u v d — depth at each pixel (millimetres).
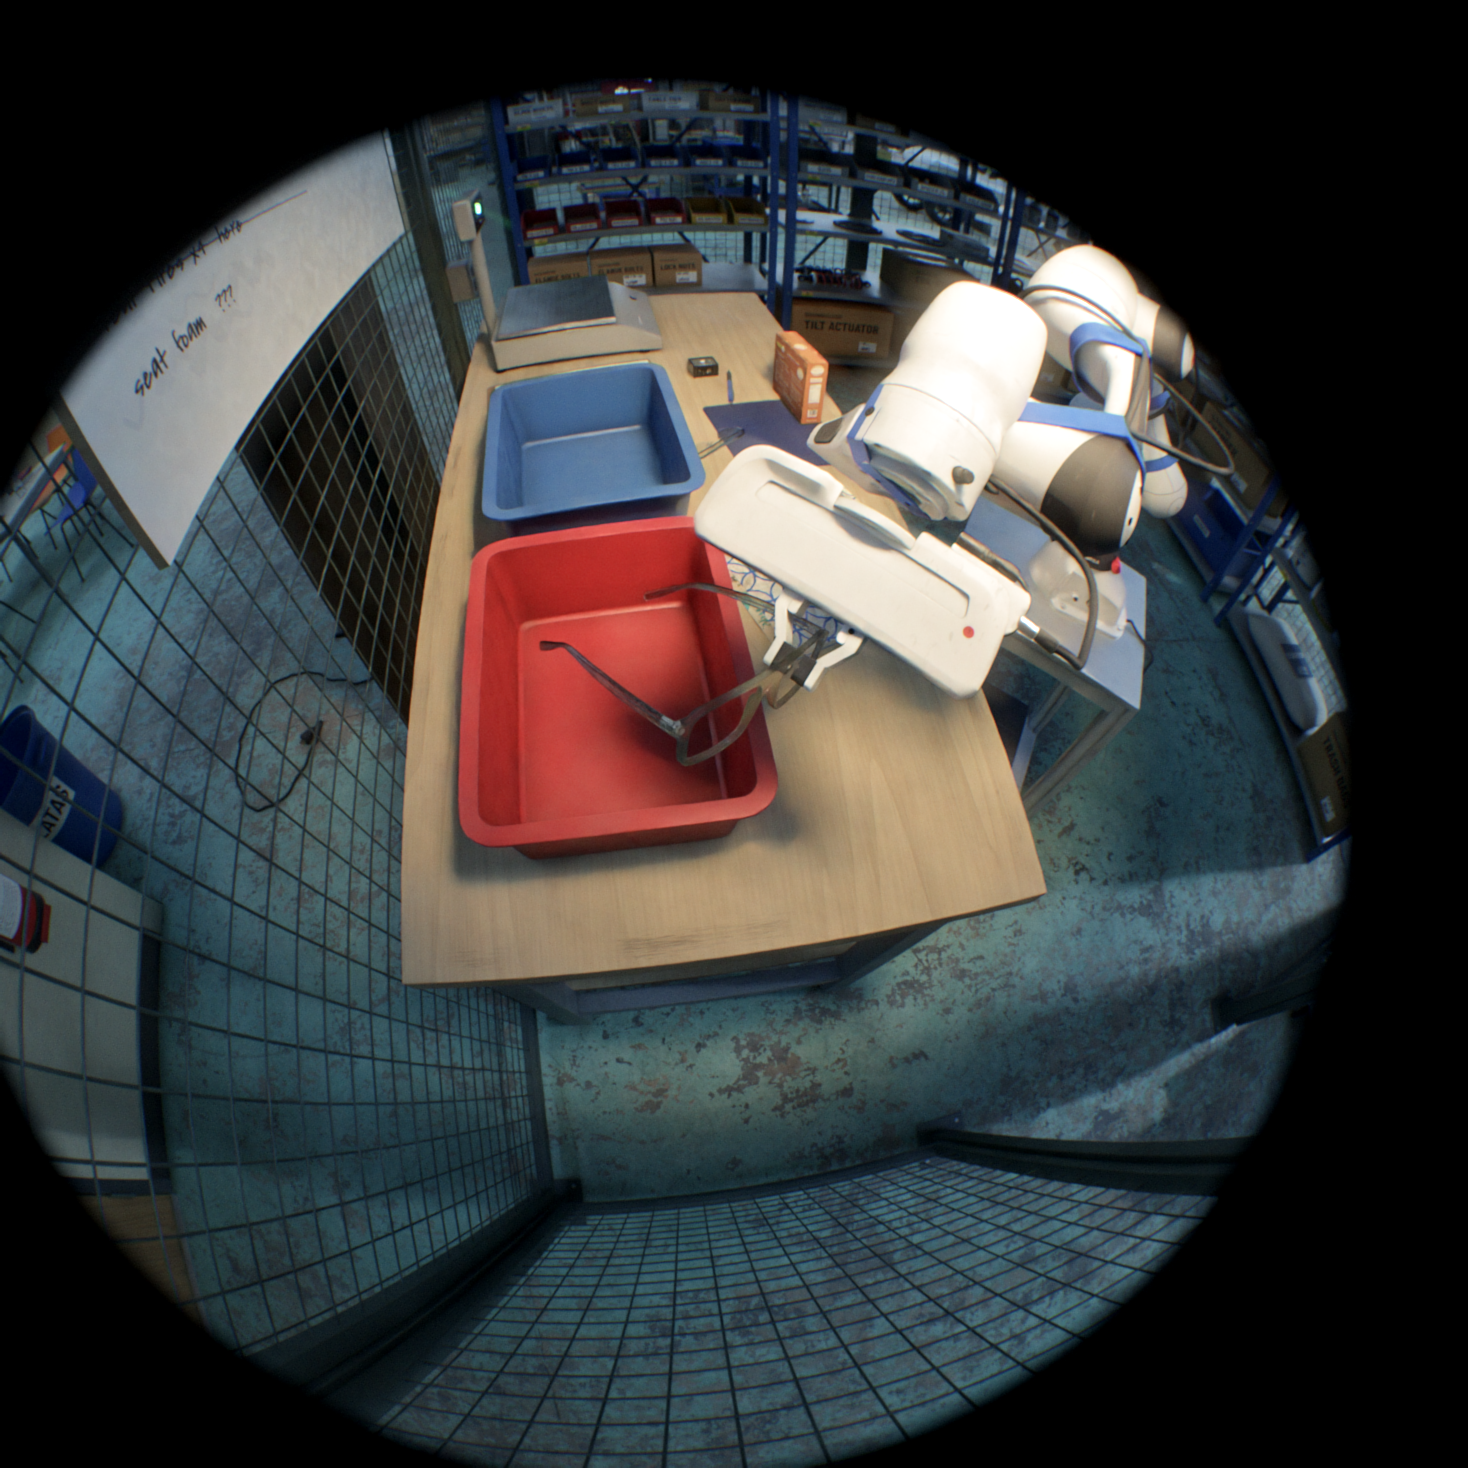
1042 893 599
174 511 321
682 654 742
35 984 928
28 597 2530
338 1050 1406
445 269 963
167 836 1689
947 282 1976
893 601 341
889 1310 1044
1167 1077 1193
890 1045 1356
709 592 666
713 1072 1363
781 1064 1360
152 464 284
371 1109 1340
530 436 934
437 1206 1232
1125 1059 1246
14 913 807
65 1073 189
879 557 343
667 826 530
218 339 323
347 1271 1132
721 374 1033
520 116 1224
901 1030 1369
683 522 679
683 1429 915
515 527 737
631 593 756
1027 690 1743
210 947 1527
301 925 1552
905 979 1421
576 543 683
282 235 362
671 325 1149
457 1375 999
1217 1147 374
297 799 1716
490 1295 568
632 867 642
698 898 625
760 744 557
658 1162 1277
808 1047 1372
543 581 724
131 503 270
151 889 1610
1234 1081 1124
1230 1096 1105
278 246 363
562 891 635
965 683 330
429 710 735
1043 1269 1017
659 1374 356
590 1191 1251
